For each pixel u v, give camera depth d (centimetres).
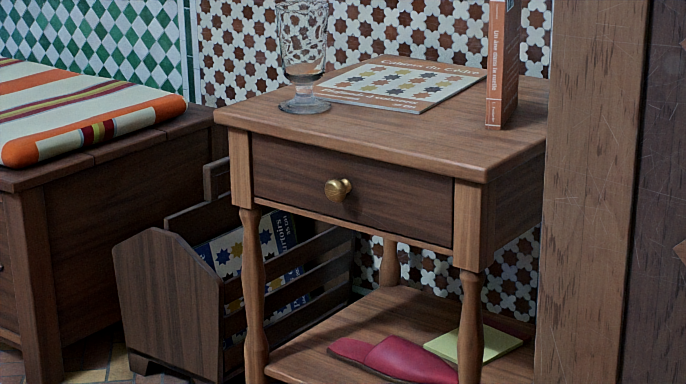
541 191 153.6
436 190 142.5
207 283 181.7
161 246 186.1
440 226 143.8
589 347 60.2
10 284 192.9
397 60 185.7
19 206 182.9
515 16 151.4
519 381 169.4
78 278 197.2
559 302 60.5
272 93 168.7
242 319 187.8
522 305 194.7
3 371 202.2
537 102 162.4
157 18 230.0
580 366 60.9
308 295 214.1
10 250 188.3
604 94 55.4
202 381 189.9
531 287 192.4
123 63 240.5
